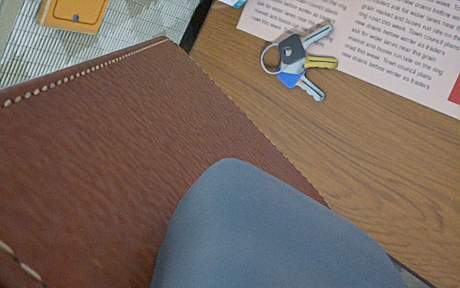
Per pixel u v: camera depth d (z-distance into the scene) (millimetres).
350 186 493
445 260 454
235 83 551
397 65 475
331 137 503
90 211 58
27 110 63
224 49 558
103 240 55
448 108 455
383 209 479
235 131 151
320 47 508
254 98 541
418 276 465
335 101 502
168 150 93
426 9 465
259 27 539
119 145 77
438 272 456
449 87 455
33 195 51
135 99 99
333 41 503
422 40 466
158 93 115
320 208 66
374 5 486
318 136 508
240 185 58
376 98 484
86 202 58
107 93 89
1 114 58
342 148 497
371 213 483
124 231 60
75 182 59
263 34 536
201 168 100
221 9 561
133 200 68
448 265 452
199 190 58
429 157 462
